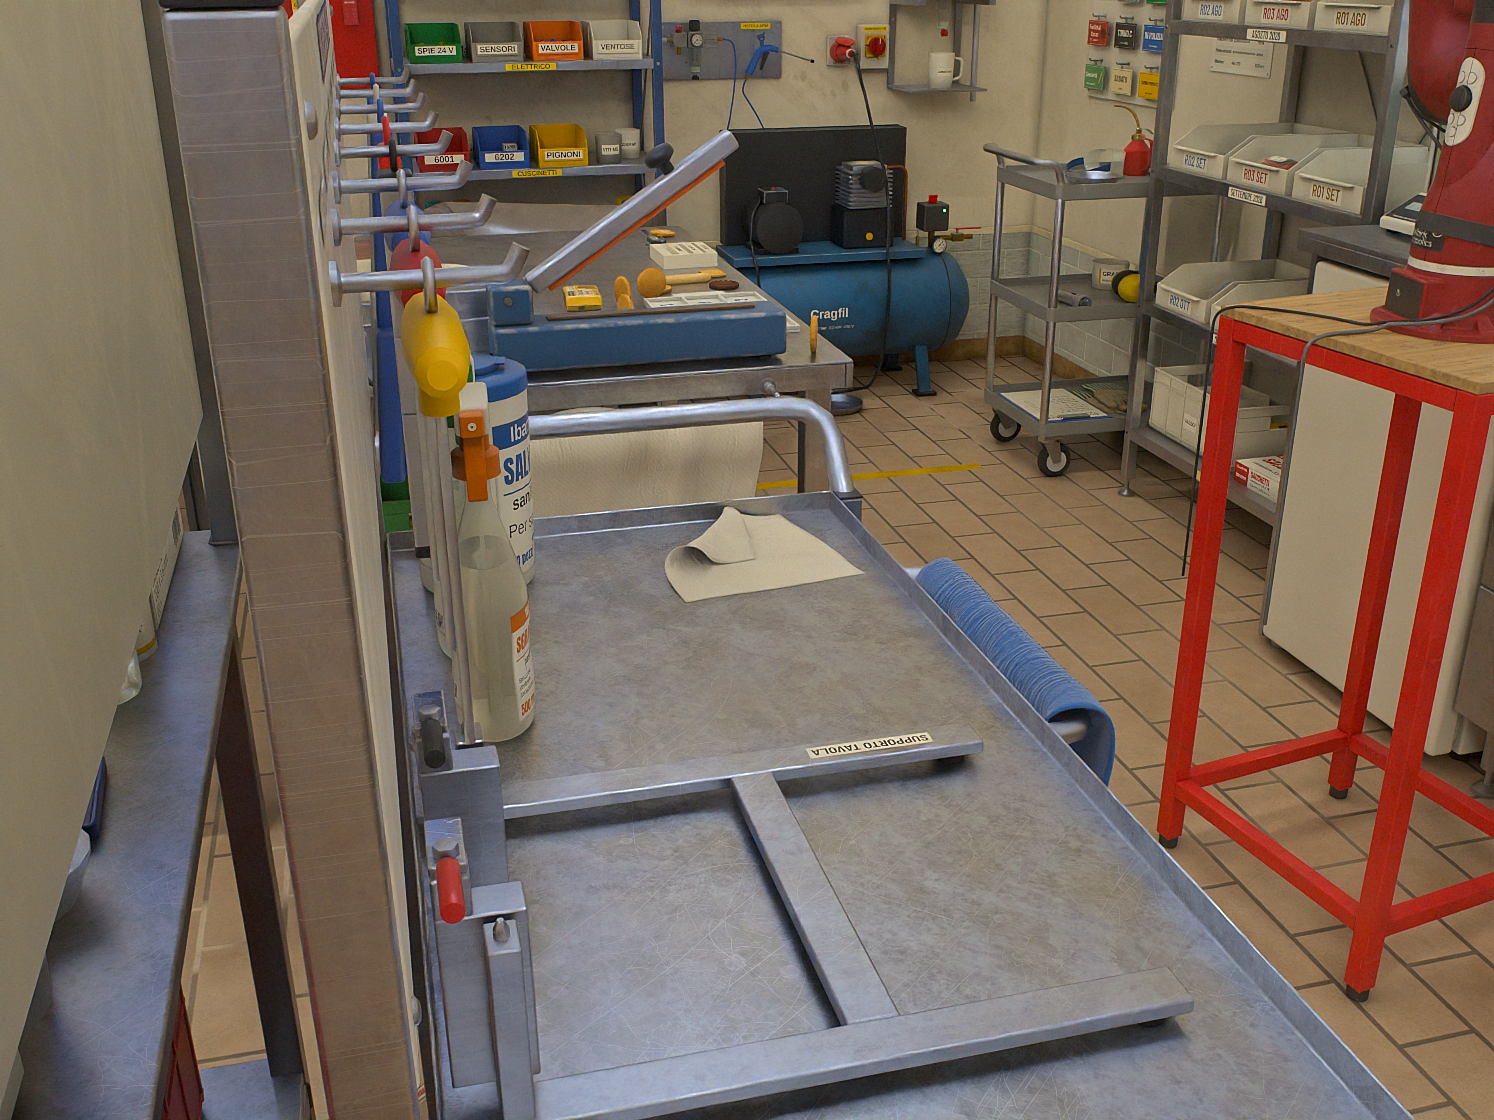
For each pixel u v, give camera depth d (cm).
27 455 63.2
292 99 31.3
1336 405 278.8
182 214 119.7
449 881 63.8
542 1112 69.0
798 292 475.1
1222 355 211.5
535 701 108.5
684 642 120.8
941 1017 75.2
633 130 465.5
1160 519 387.2
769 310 207.8
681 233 306.6
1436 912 207.2
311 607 35.6
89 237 82.5
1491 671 245.9
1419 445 257.2
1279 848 220.2
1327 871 237.6
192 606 118.2
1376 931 202.6
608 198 487.6
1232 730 281.3
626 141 459.7
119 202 93.9
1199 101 416.4
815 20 482.9
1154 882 89.1
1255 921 225.4
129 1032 71.0
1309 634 294.9
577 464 194.8
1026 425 417.2
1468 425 173.7
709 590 130.5
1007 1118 71.0
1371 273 268.4
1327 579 287.2
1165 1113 71.2
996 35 500.4
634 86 472.7
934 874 90.1
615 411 147.2
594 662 117.4
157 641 112.1
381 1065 41.2
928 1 490.0
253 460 33.8
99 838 86.9
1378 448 268.1
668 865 91.1
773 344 208.6
